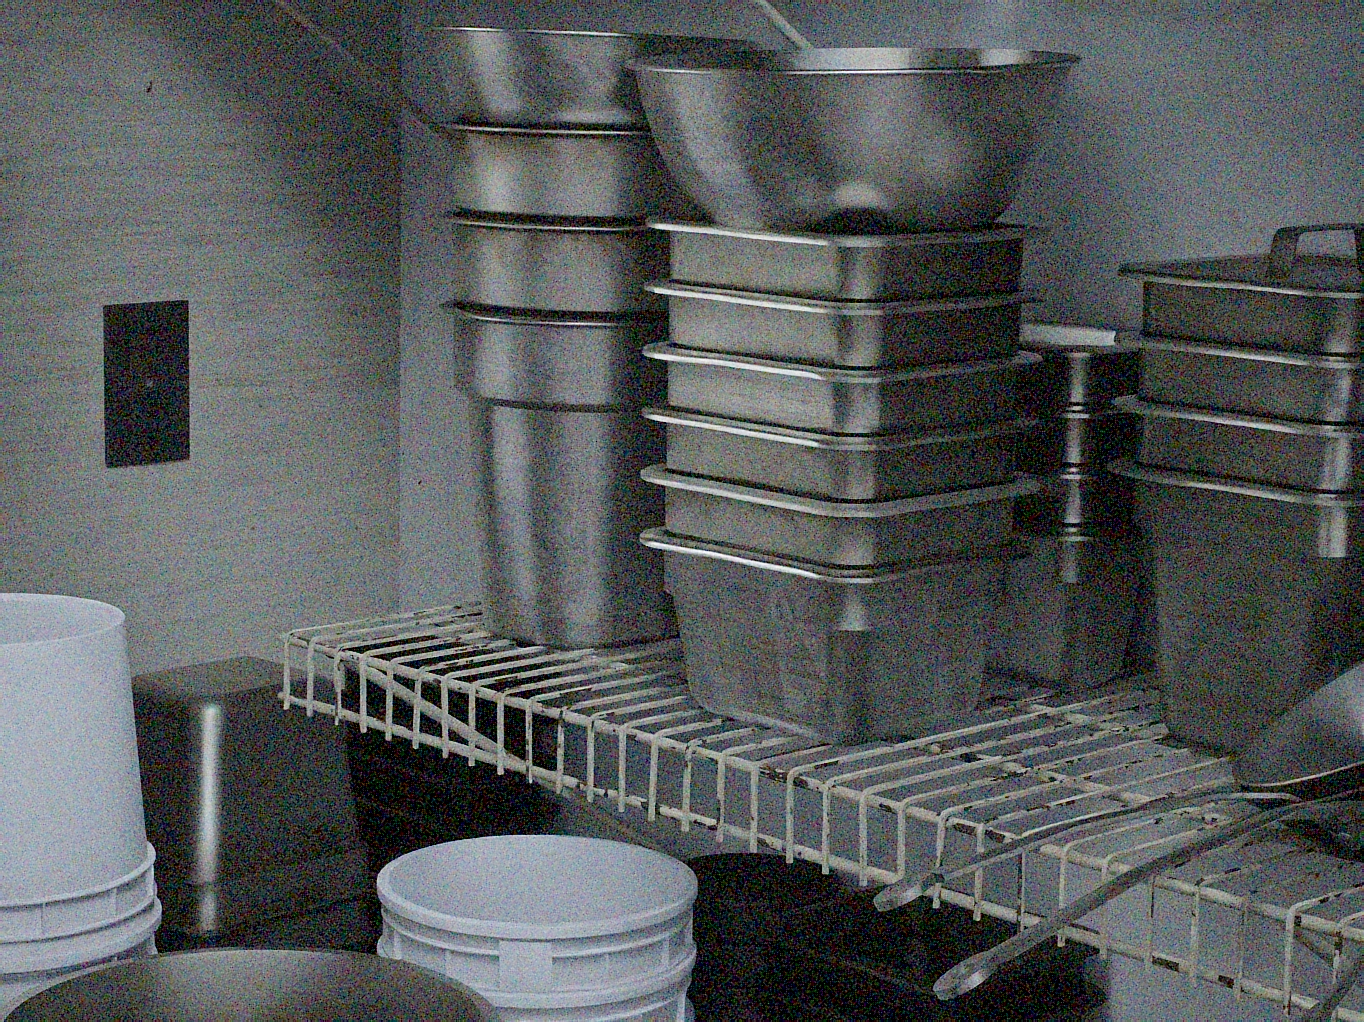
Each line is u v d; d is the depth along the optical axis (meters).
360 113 2.213
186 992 1.702
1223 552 1.514
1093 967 1.828
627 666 1.735
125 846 1.708
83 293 2.069
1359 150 1.630
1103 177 1.761
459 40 1.720
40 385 2.055
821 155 1.467
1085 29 1.759
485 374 1.753
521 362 1.736
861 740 1.548
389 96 2.229
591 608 1.771
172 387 2.124
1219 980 1.323
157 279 2.109
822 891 1.956
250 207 2.156
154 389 2.114
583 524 1.758
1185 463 1.522
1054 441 1.646
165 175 2.102
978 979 1.152
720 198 1.516
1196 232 1.716
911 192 1.482
